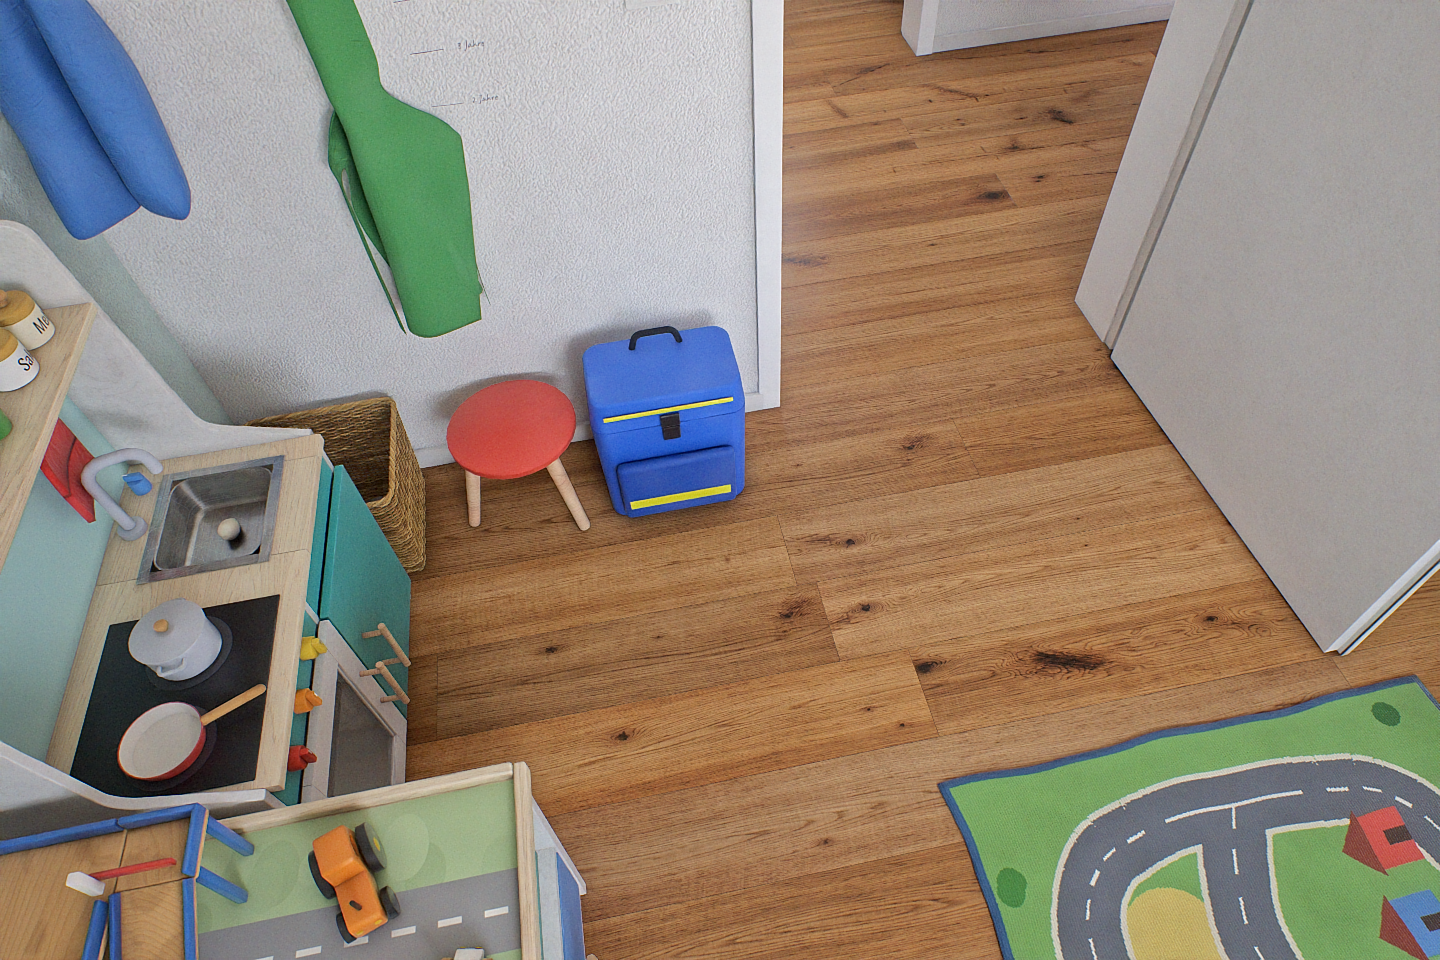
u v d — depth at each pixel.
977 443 2.118
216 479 1.464
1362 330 1.504
